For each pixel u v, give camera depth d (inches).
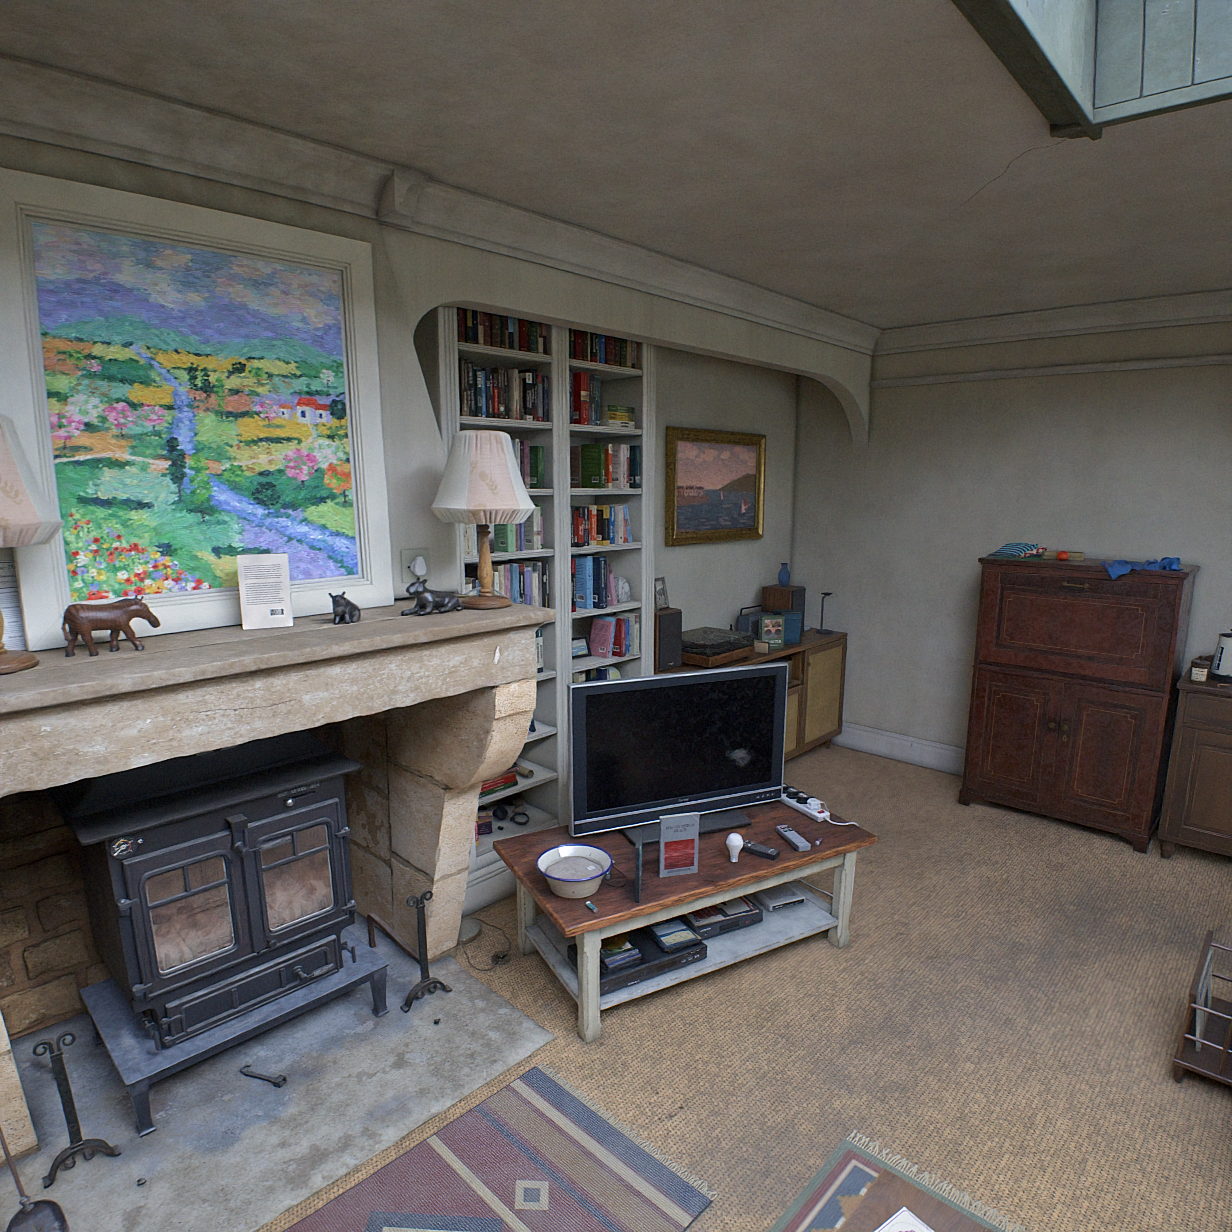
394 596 98.74
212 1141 77.63
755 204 99.08
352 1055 91.11
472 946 115.45
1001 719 158.62
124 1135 77.72
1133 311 144.67
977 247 114.92
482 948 114.96
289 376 83.88
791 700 182.02
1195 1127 78.59
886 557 190.32
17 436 60.01
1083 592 144.52
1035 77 63.67
